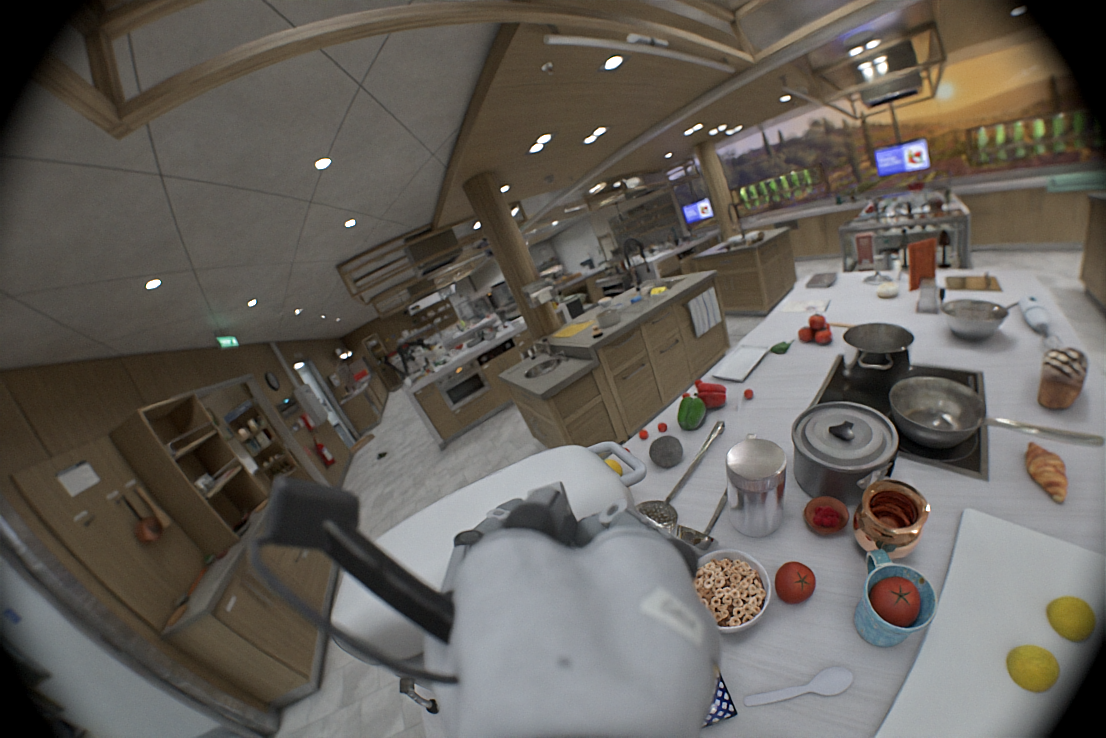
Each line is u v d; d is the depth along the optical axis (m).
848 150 2.927
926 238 1.291
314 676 1.170
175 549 1.031
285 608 1.307
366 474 4.020
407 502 2.859
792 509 0.455
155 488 1.052
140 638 0.563
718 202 3.839
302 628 1.321
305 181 1.206
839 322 0.878
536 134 1.850
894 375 0.500
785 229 3.118
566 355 2.271
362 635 0.215
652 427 0.888
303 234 1.729
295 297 2.850
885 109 1.992
